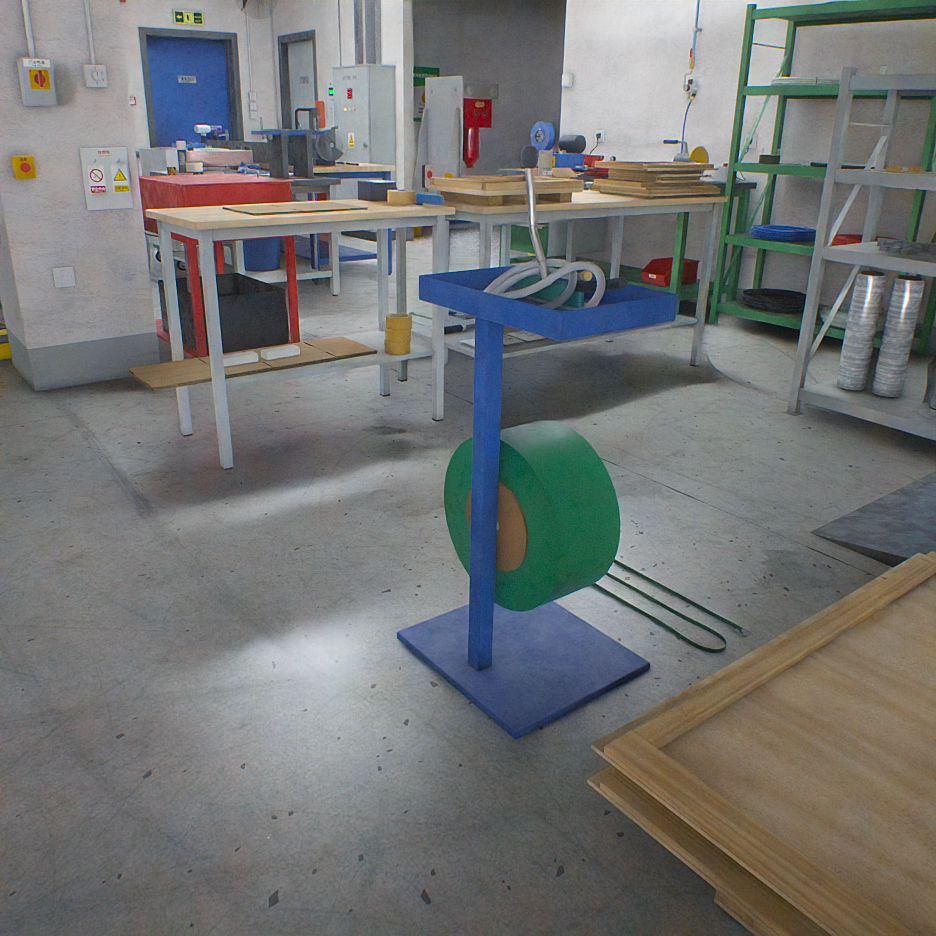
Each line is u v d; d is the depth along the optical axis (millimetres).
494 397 1573
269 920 1243
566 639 1926
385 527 2491
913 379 4119
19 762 1539
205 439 3154
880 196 3420
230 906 1264
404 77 8036
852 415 3333
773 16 4392
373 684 1790
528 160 1552
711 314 5167
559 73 10652
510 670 1812
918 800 1317
